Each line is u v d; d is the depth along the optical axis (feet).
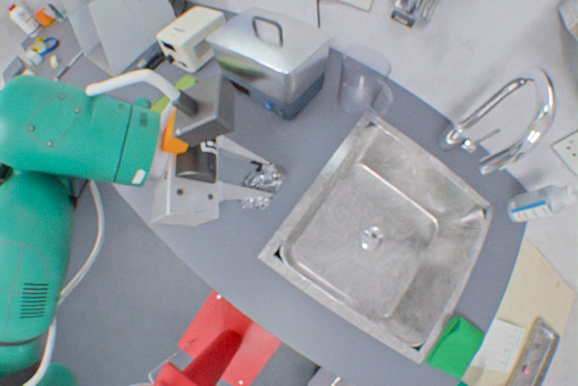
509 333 1.391
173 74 1.525
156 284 3.876
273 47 0.994
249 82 1.218
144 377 3.346
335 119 1.401
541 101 0.430
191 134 0.459
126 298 3.772
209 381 2.046
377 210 1.806
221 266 1.176
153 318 3.700
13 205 0.247
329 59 1.545
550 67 0.626
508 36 0.688
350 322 1.100
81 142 0.370
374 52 1.399
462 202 1.378
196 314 3.761
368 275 1.678
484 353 1.362
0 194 0.248
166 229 1.221
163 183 0.589
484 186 1.301
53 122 0.306
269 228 1.229
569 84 0.598
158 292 3.838
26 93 0.249
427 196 1.626
